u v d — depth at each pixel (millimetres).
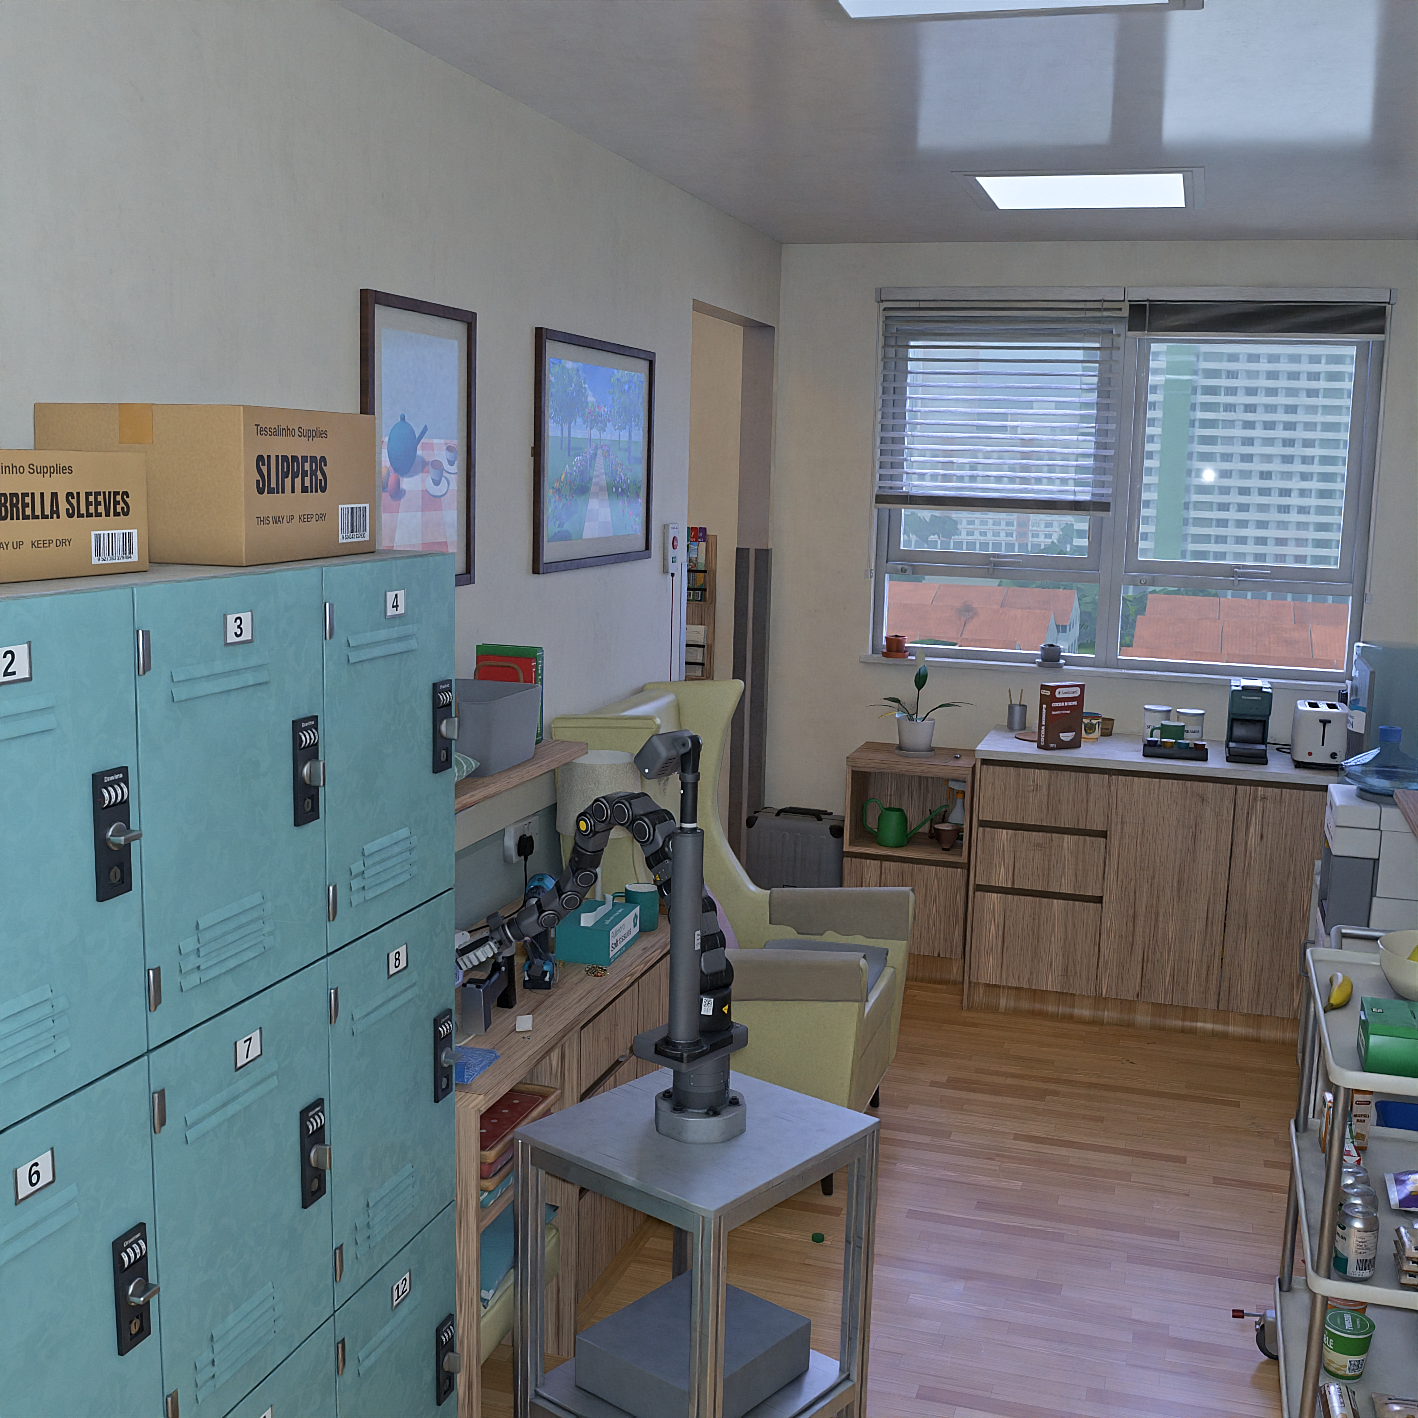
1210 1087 4684
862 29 2854
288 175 2665
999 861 5217
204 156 2439
